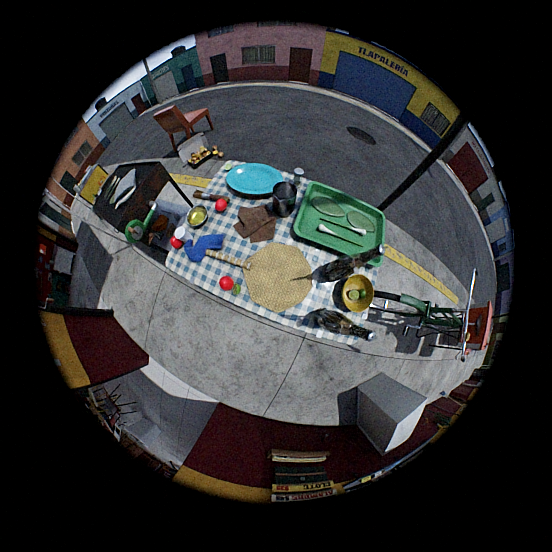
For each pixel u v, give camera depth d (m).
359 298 0.509
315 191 0.606
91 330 0.596
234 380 1.096
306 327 0.493
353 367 1.117
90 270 1.283
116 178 0.623
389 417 0.439
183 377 1.070
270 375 1.116
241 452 0.438
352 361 1.133
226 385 1.078
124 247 1.373
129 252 1.357
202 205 0.561
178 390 1.019
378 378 1.012
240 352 1.164
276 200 0.485
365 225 0.569
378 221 0.573
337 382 1.085
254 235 0.561
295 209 0.591
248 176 0.603
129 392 0.874
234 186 0.574
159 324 1.189
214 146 1.646
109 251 1.361
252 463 0.333
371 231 0.566
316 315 0.454
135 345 1.068
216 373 1.106
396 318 1.215
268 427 0.844
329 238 0.561
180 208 1.225
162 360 1.097
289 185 0.502
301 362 1.146
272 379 1.106
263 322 1.228
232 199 0.601
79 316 0.522
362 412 0.867
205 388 1.056
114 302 1.204
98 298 1.191
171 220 1.198
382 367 1.093
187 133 1.429
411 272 1.326
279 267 0.531
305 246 0.557
